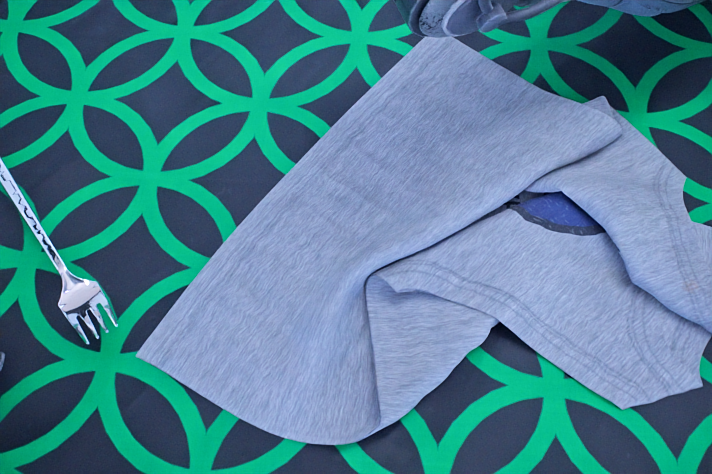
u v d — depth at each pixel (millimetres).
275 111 631
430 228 546
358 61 652
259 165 607
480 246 556
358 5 681
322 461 501
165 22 678
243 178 602
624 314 539
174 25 676
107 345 542
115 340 543
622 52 649
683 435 503
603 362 524
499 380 523
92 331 524
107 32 674
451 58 648
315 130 621
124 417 518
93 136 624
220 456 504
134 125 628
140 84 647
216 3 686
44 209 594
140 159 613
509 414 512
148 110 634
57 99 642
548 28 663
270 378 525
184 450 507
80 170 609
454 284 547
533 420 510
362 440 507
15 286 565
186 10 684
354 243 568
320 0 685
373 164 602
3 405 524
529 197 584
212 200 593
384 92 633
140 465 503
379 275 536
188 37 669
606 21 665
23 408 523
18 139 625
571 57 648
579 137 587
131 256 573
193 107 635
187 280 563
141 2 689
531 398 517
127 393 525
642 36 656
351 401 516
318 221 580
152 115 632
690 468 493
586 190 553
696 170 594
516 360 529
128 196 597
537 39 658
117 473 501
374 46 659
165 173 606
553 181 563
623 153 600
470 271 550
